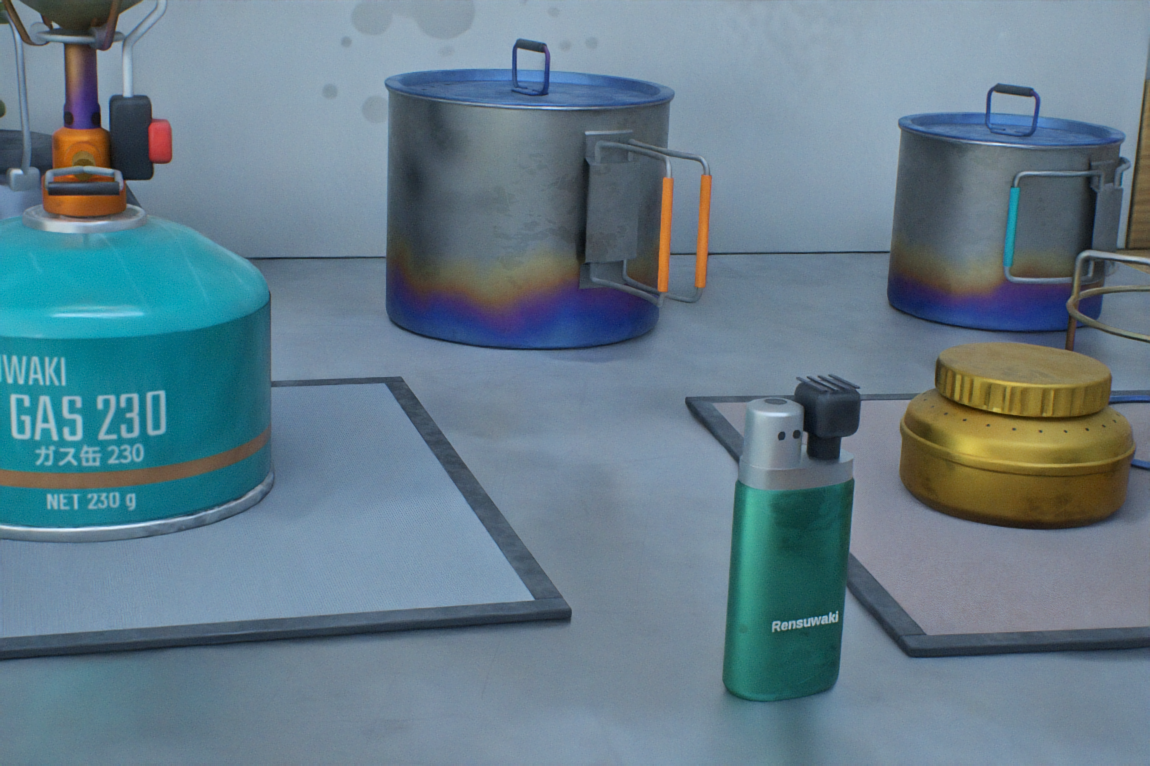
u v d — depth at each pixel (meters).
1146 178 1.021
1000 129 0.859
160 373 0.529
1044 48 0.989
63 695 0.443
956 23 0.973
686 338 0.800
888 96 0.975
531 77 0.850
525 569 0.525
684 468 0.628
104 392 0.523
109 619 0.481
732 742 0.434
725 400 0.698
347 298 0.845
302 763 0.415
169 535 0.541
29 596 0.493
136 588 0.501
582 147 0.750
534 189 0.750
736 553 0.449
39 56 0.869
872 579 0.528
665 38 0.938
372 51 0.905
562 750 0.426
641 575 0.533
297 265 0.907
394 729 0.433
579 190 0.755
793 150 0.970
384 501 0.576
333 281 0.877
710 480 0.617
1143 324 0.860
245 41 0.890
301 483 0.589
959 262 0.831
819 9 0.954
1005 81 0.989
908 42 0.970
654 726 0.440
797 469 0.441
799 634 0.453
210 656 0.468
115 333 0.520
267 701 0.445
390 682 0.458
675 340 0.796
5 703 0.438
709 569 0.539
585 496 0.597
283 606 0.494
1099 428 0.577
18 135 0.790
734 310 0.854
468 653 0.476
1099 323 0.644
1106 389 0.581
